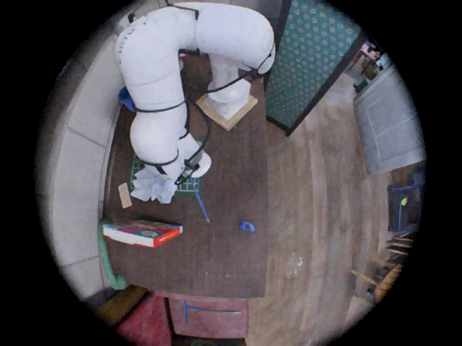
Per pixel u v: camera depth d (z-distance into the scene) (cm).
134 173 53.8
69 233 32.6
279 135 151.2
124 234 30.9
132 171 53.9
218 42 15.6
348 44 44.7
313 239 132.0
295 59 72.1
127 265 47.3
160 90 17.3
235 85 46.1
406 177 143.4
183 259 48.5
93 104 42.8
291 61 74.9
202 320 74.3
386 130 109.6
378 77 108.6
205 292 46.2
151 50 12.3
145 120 19.9
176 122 23.1
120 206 51.6
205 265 48.2
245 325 73.7
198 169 37.4
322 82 74.9
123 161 54.9
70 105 31.9
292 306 118.4
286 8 45.3
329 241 131.2
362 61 184.3
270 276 125.8
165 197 49.1
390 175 143.9
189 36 15.7
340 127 154.3
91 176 45.9
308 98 93.0
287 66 79.9
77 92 33.5
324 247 130.1
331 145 149.9
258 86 61.3
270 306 119.2
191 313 75.3
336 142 150.6
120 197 52.3
